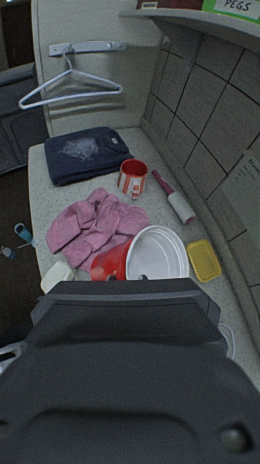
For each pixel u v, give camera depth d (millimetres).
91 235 435
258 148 296
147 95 575
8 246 1245
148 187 587
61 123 561
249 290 444
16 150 1286
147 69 453
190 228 554
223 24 77
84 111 554
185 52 281
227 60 230
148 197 571
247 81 227
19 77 656
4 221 1314
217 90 310
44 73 337
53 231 408
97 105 550
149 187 588
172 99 475
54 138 551
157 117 601
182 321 67
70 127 599
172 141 583
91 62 367
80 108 534
